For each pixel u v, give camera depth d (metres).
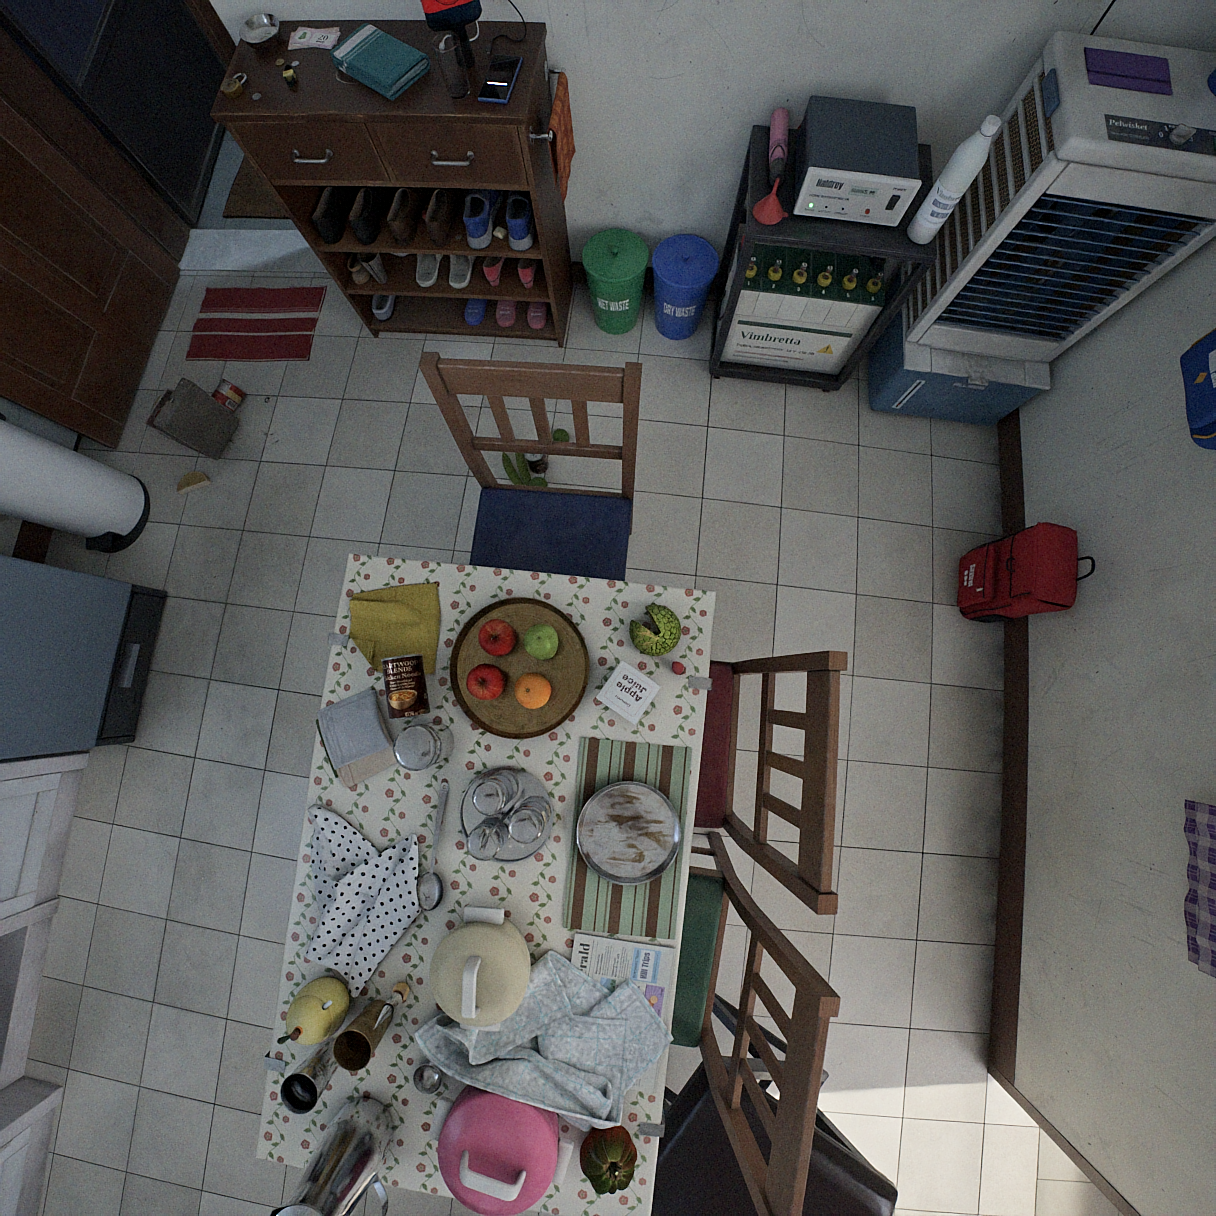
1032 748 1.475
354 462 1.807
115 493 1.668
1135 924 1.086
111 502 1.657
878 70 1.094
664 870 0.835
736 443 1.786
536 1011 0.812
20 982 1.469
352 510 1.777
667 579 1.712
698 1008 1.094
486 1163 0.678
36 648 1.288
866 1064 1.454
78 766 1.616
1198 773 1.002
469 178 1.199
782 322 1.528
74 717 1.408
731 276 1.524
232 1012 1.512
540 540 1.275
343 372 1.869
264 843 1.598
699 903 1.132
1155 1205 0.939
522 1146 0.683
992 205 1.119
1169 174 0.900
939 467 1.758
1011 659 1.610
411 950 0.841
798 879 0.785
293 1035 0.718
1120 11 0.922
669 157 1.374
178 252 1.959
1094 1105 1.103
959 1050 1.452
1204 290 1.071
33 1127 1.398
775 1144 0.727
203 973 1.533
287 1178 1.428
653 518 1.747
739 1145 0.814
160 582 1.752
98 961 1.542
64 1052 1.496
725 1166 1.034
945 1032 1.462
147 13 1.682
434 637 0.926
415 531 1.758
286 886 1.575
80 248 1.580
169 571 1.757
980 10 0.959
